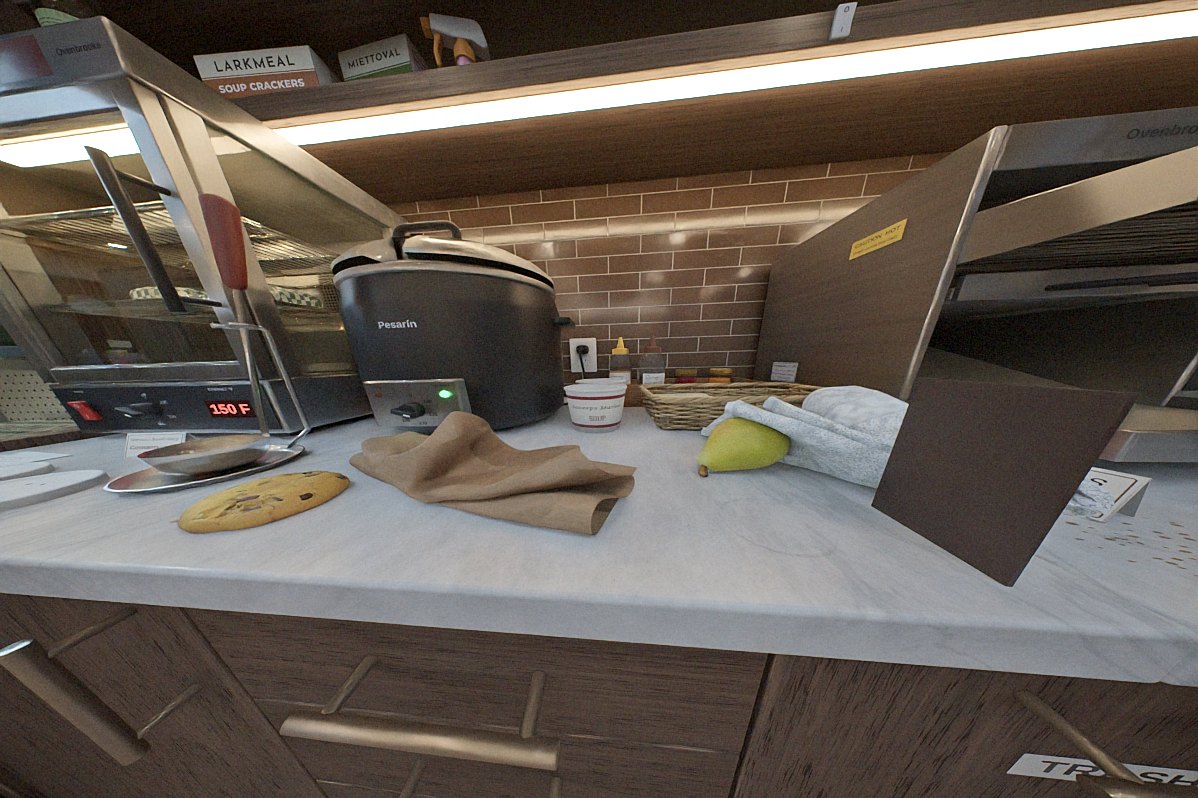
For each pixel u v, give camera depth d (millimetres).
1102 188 200
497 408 368
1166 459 192
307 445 373
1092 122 242
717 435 249
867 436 192
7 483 256
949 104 420
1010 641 110
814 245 470
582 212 612
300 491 209
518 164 523
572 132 452
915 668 153
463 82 378
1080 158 250
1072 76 381
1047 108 432
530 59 363
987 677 150
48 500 234
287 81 445
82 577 157
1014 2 309
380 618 144
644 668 175
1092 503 138
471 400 351
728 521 178
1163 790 115
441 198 625
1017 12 311
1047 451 112
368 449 254
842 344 417
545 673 187
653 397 378
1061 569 133
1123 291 277
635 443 342
